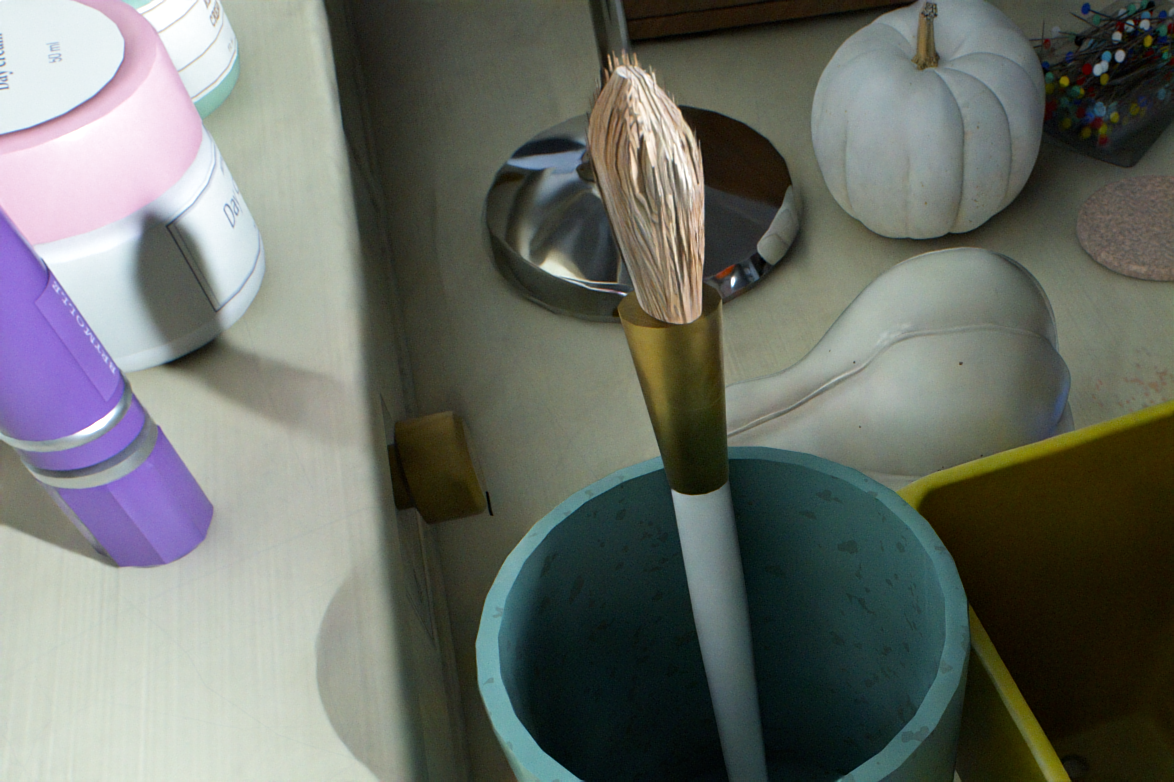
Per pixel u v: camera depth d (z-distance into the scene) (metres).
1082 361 0.369
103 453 0.198
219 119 0.299
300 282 0.263
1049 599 0.258
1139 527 0.250
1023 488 0.226
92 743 0.198
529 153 0.415
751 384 0.301
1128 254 0.391
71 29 0.229
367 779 0.192
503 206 0.400
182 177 0.234
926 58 0.374
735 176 0.401
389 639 0.209
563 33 0.485
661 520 0.210
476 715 0.304
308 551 0.220
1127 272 0.388
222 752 0.196
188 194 0.234
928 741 0.170
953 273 0.275
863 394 0.281
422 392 0.372
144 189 0.224
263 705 0.201
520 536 0.337
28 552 0.222
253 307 0.259
